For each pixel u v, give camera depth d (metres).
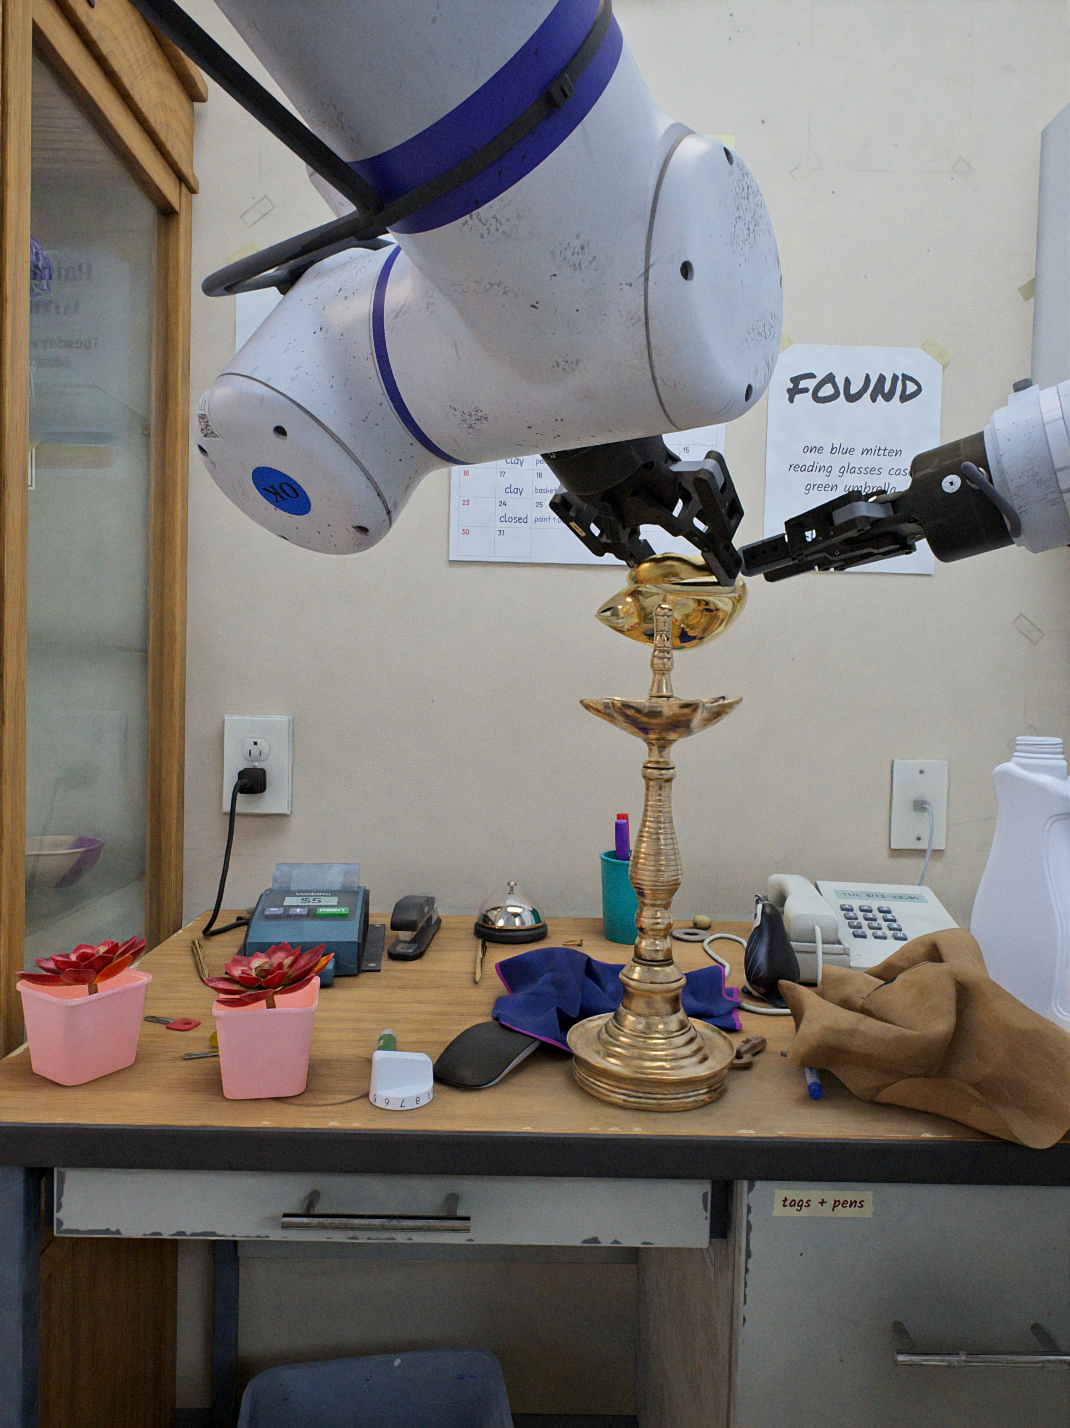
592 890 1.162
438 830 1.157
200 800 1.152
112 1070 0.670
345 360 0.390
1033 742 0.808
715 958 0.979
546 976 0.801
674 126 0.307
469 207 0.285
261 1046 0.630
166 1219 0.637
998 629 1.158
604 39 0.275
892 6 1.131
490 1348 1.180
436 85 0.257
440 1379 1.012
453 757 1.154
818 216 1.138
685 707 0.623
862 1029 0.629
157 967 0.911
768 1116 0.630
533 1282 1.178
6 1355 0.634
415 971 0.920
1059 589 1.157
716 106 1.132
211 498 1.140
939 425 1.146
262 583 1.144
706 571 0.646
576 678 1.153
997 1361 0.598
